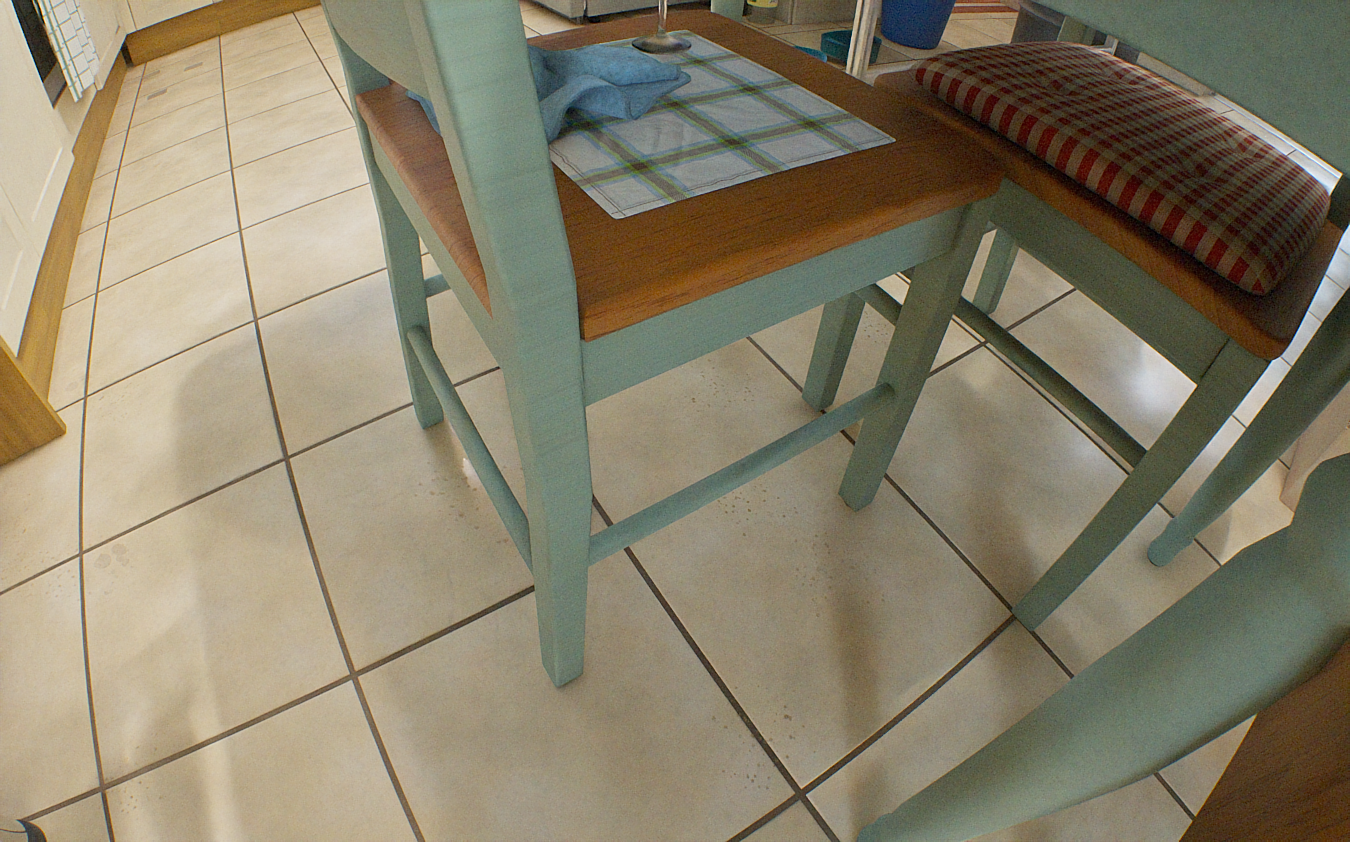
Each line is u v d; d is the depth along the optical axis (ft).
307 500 2.562
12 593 2.127
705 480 1.846
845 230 1.310
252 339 3.200
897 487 2.692
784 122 1.595
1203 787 1.776
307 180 4.316
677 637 2.250
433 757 1.934
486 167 0.811
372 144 1.867
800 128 1.576
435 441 2.788
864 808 1.855
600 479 2.685
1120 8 0.468
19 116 2.916
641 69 1.655
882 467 2.407
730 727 2.041
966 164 1.515
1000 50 1.873
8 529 2.332
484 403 2.937
